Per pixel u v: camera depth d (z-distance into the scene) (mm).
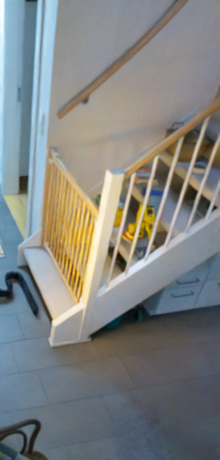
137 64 2693
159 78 2784
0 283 3462
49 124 2846
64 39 2505
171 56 2710
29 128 4379
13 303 3284
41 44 2710
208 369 2810
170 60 2724
